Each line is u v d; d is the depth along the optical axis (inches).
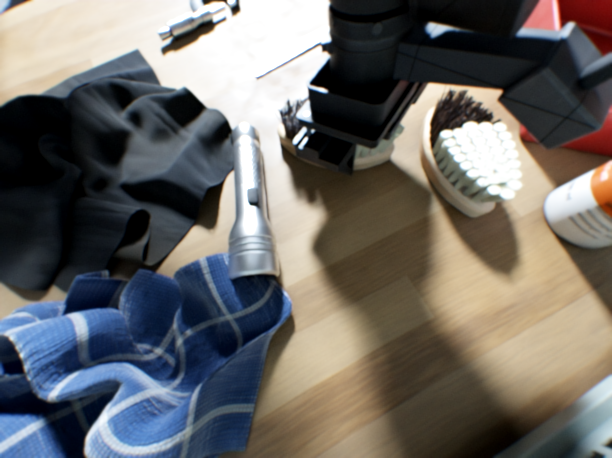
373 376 8.16
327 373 8.20
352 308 8.81
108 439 5.84
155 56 12.70
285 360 8.33
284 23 13.33
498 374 8.16
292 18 13.43
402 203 10.06
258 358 8.08
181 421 6.26
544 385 8.05
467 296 8.90
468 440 7.63
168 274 9.29
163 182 9.72
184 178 9.46
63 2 14.06
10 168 10.05
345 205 10.07
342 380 8.13
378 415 7.84
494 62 5.14
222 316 7.81
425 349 8.39
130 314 7.81
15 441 6.30
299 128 9.33
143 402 6.30
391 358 8.31
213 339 8.25
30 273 9.06
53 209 8.91
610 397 6.97
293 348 8.44
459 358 8.30
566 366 8.21
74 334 6.82
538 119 5.16
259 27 13.26
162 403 6.67
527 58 4.82
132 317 7.81
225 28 13.26
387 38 5.82
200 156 10.13
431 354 8.34
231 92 11.98
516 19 4.07
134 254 9.07
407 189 10.25
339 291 9.00
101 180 10.03
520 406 7.89
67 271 9.34
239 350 8.01
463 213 9.88
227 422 7.55
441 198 10.10
